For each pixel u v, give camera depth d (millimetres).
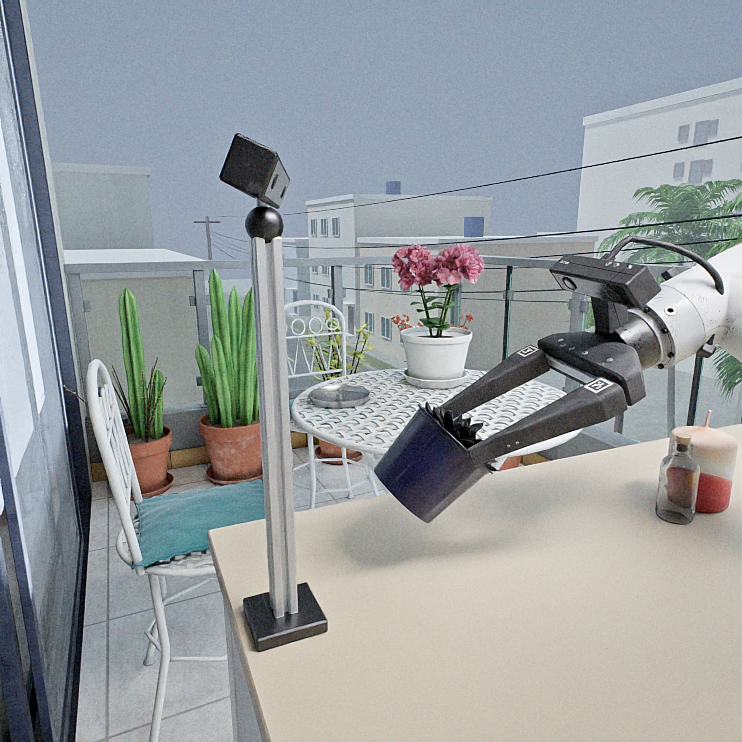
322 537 628
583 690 420
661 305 554
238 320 2510
